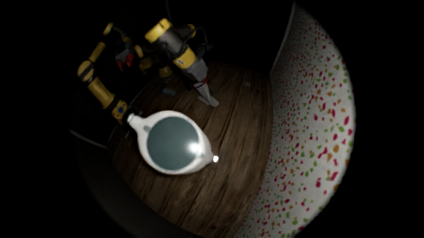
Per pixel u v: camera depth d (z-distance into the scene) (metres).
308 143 0.126
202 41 2.080
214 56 2.445
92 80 0.093
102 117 0.950
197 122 0.401
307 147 0.125
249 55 1.947
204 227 0.164
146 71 0.441
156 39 0.105
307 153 0.118
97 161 0.331
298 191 0.086
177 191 0.250
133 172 0.269
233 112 0.421
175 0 0.829
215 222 0.179
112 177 0.387
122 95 1.367
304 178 0.092
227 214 0.198
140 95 0.529
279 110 0.343
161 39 0.110
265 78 0.573
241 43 1.741
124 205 0.230
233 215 0.193
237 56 2.141
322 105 0.098
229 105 0.443
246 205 0.212
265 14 0.779
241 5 0.802
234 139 0.355
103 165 0.385
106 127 1.087
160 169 0.112
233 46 1.914
